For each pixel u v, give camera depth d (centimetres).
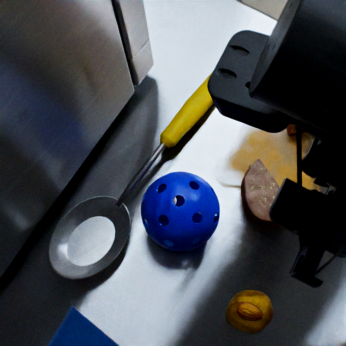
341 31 20.8
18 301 50.7
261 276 50.2
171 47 58.7
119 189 53.8
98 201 52.6
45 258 52.0
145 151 54.9
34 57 35.4
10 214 44.6
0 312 50.5
